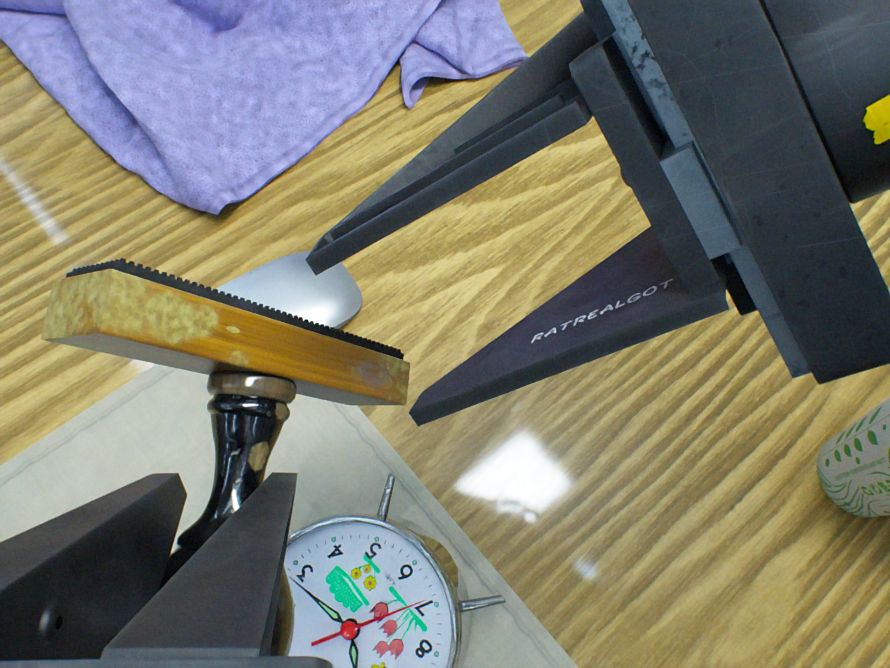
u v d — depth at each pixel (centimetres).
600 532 44.3
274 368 18.7
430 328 48.7
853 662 42.7
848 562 45.1
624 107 13.9
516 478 45.1
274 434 19.1
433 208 15.6
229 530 13.8
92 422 43.8
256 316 18.3
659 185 14.4
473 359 19.1
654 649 41.9
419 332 48.5
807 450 47.9
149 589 16.7
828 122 13.8
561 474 45.5
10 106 52.5
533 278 51.1
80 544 13.4
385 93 56.6
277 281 46.4
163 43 53.5
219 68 54.3
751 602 43.5
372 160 53.9
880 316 13.9
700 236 14.6
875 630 43.6
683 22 12.7
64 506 41.7
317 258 17.1
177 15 55.0
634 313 15.8
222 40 56.5
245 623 9.8
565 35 19.3
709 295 14.5
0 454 42.6
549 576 42.9
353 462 44.4
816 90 13.6
